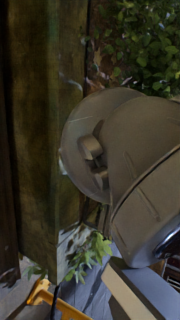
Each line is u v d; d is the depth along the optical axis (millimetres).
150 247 52
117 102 105
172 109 64
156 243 52
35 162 747
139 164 54
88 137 76
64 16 542
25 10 595
